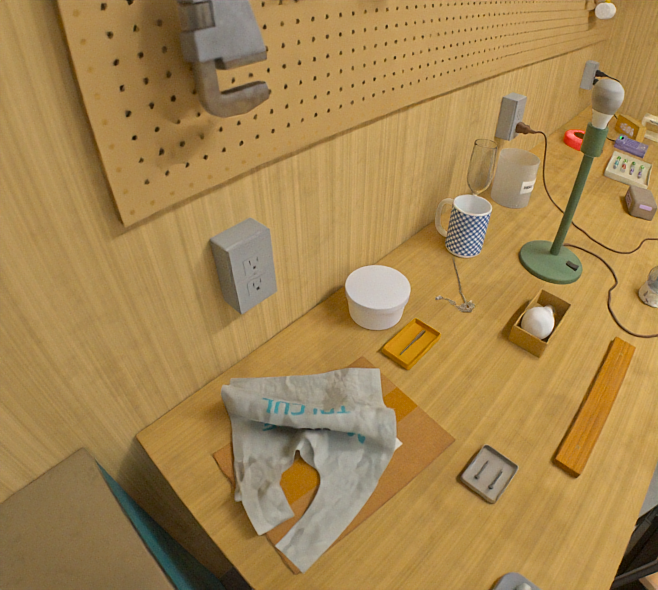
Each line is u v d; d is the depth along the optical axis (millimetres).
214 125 452
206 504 531
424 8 605
